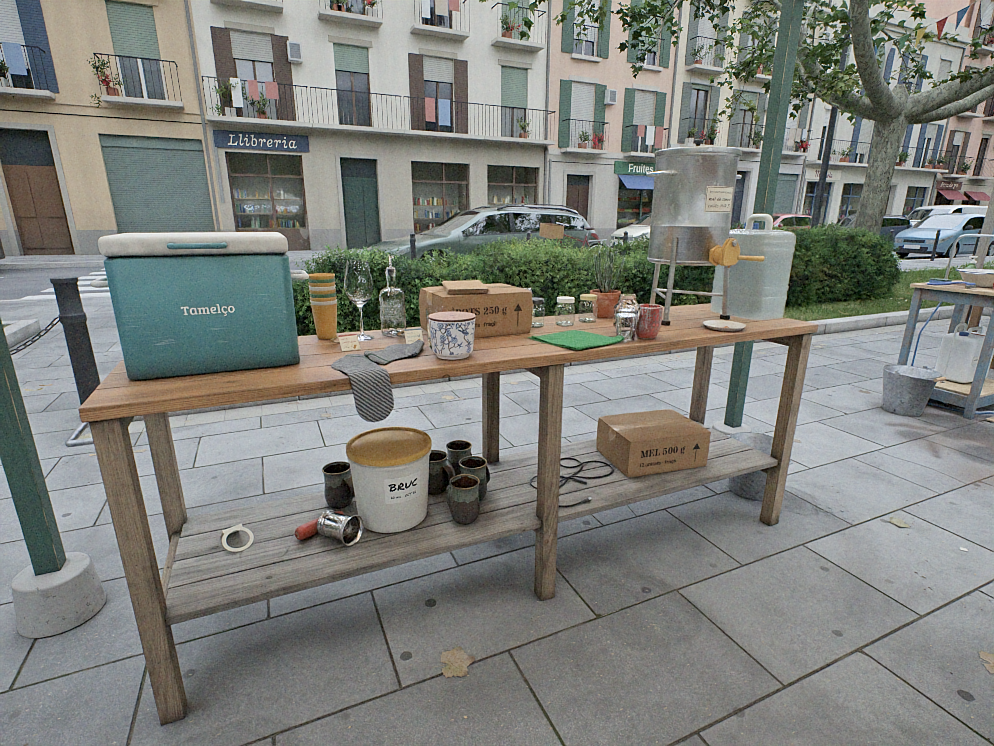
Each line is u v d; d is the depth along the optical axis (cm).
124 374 119.9
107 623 153.7
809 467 253.4
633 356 446.1
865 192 866.7
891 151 829.1
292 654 143.3
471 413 319.4
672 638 149.7
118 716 125.3
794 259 595.8
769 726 124.0
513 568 179.1
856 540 196.1
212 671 137.8
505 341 154.2
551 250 498.4
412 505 150.0
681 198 170.2
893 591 169.3
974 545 193.6
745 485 222.6
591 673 138.1
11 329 483.4
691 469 189.5
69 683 134.0
